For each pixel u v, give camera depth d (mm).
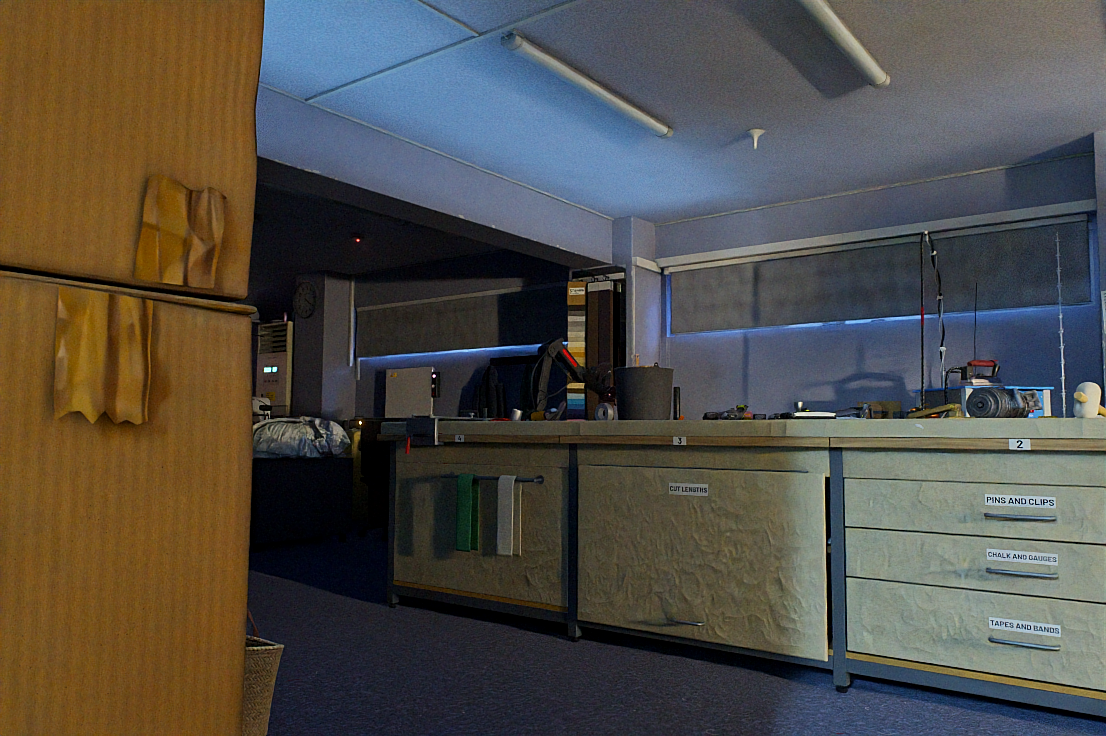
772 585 2684
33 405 408
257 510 5451
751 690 2573
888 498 2505
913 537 2456
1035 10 3069
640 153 4652
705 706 2417
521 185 5217
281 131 3840
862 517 2547
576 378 4274
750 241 5744
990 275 4857
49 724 405
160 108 469
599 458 3134
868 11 3086
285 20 3185
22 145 411
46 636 406
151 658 447
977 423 2348
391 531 3780
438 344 7507
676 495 2912
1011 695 2281
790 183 5181
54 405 410
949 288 4991
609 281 5941
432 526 3629
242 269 509
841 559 2577
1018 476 2305
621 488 3047
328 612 3653
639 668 2808
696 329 5975
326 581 4422
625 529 3026
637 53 3438
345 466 6031
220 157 498
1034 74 3608
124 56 453
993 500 2337
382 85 3772
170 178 469
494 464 3441
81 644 419
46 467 411
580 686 2601
